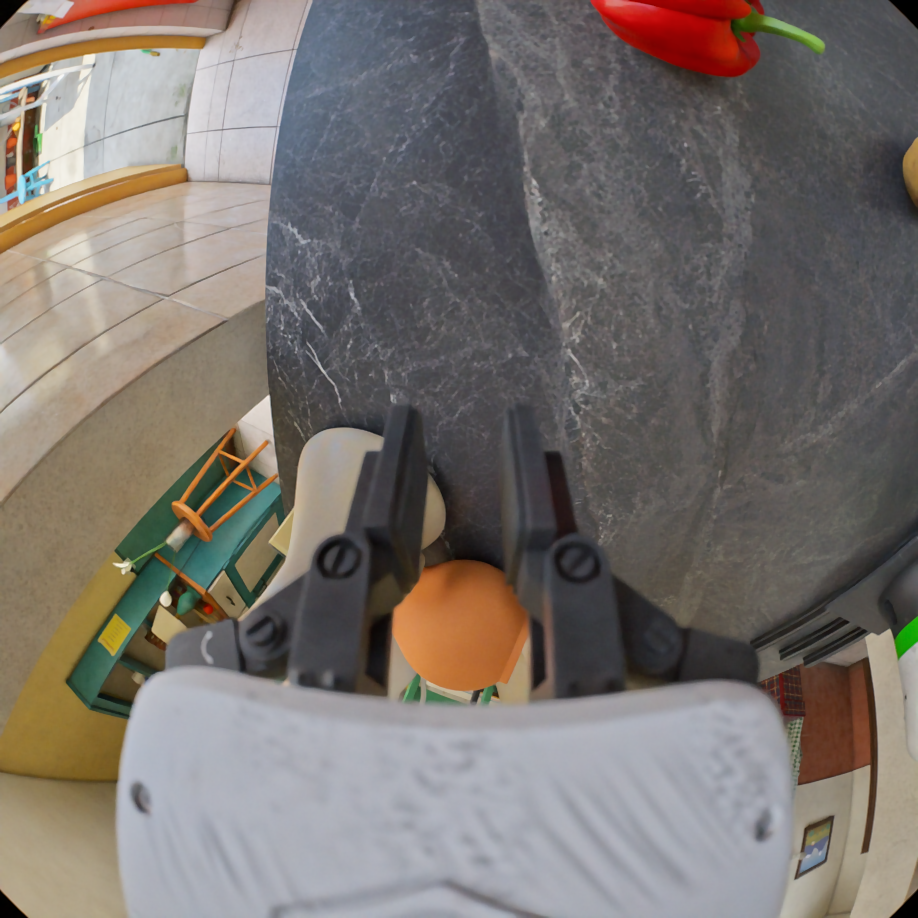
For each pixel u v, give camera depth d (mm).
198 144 886
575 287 216
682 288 190
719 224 155
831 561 268
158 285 353
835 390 178
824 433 201
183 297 345
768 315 175
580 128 148
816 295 149
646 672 54
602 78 121
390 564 70
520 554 76
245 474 2217
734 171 129
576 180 170
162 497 1616
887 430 167
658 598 396
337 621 56
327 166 200
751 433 231
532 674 68
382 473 76
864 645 1533
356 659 52
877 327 133
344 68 145
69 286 312
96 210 644
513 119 155
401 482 76
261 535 2096
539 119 151
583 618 56
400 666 600
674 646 54
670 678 53
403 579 81
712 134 120
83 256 388
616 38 98
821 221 118
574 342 241
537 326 242
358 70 145
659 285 195
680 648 54
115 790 1048
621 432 274
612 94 126
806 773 1103
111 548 261
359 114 169
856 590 247
